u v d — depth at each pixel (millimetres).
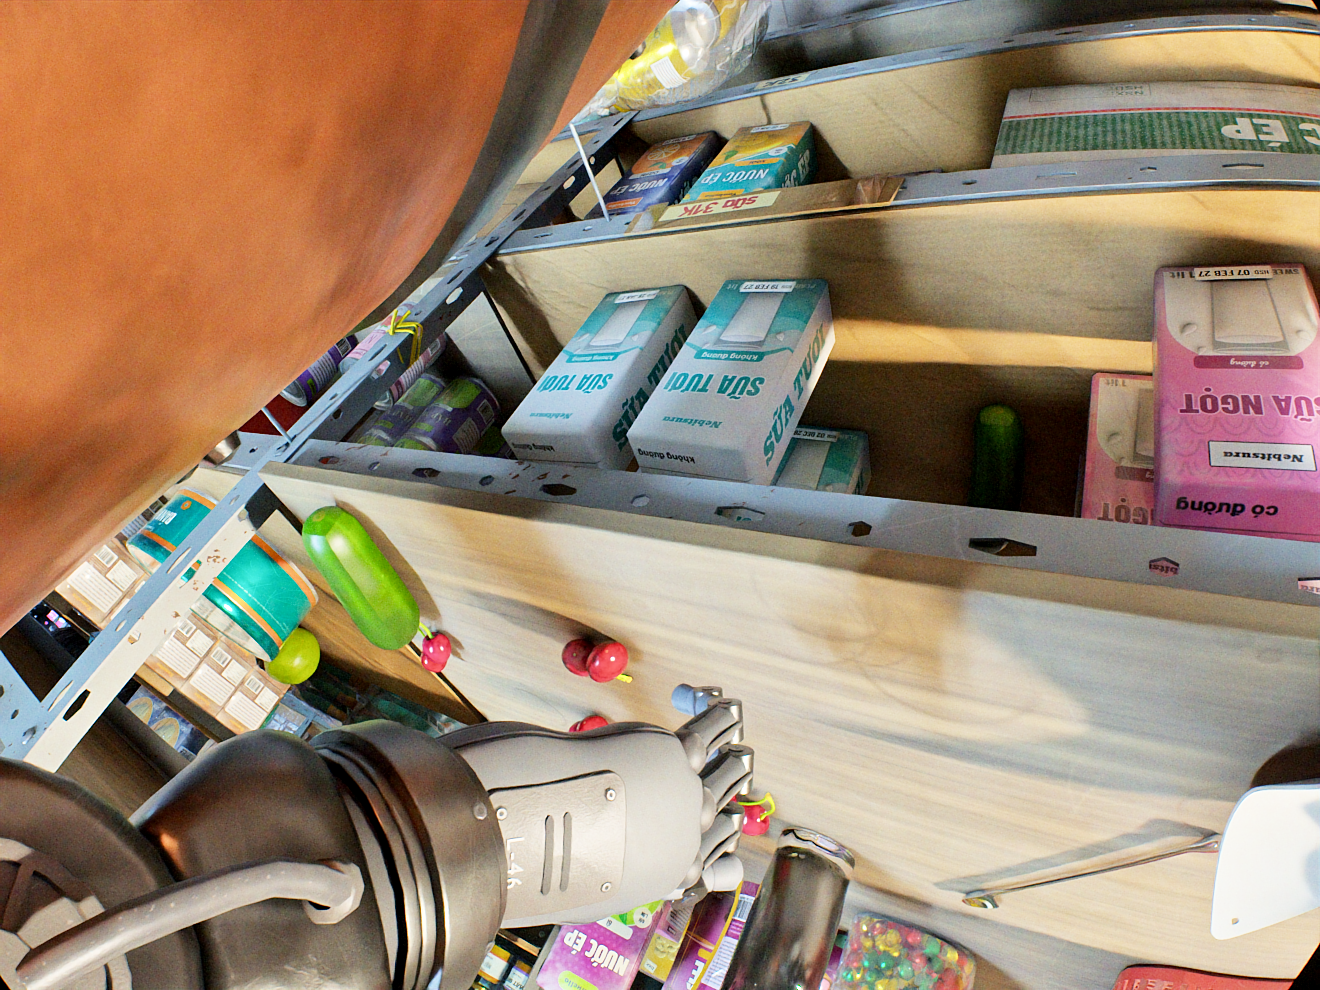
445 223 113
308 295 82
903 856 476
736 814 239
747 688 389
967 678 284
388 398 809
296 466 505
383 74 64
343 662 964
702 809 205
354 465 504
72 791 91
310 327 92
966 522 284
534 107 97
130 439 68
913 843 449
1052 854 369
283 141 57
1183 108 537
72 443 59
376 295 111
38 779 88
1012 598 238
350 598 483
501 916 152
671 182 773
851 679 328
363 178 73
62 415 55
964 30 840
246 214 60
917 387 592
